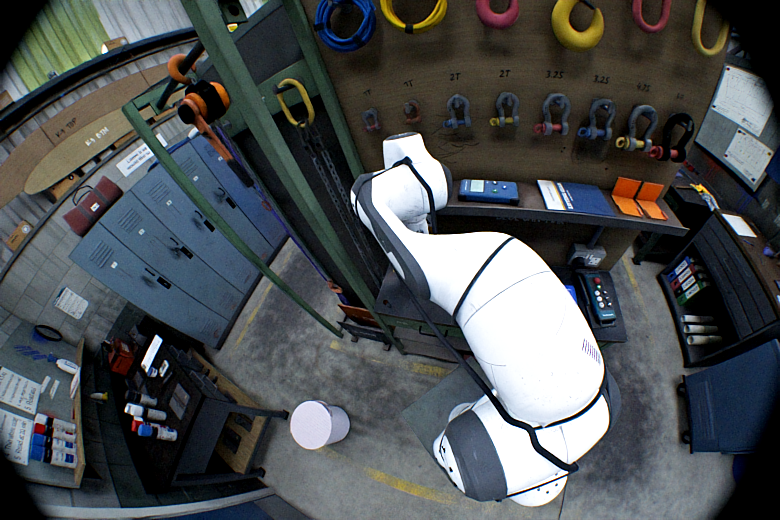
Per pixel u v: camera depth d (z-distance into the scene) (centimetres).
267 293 244.2
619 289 126.5
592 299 60.1
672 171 28.7
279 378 169.1
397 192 31.7
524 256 16.3
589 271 67.0
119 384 97.5
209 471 88.3
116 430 59.5
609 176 41.7
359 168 70.8
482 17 25.2
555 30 21.4
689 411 42.8
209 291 193.3
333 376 160.3
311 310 140.9
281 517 78.5
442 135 54.8
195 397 81.6
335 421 115.2
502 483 11.4
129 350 118.4
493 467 12.3
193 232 172.5
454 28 31.4
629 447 60.5
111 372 100.9
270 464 119.0
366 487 100.5
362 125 59.5
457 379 75.6
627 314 112.3
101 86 77.8
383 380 149.0
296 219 114.3
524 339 12.8
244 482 97.7
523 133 45.5
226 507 65.1
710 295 62.0
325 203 96.7
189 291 171.7
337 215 101.2
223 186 197.2
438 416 68.5
